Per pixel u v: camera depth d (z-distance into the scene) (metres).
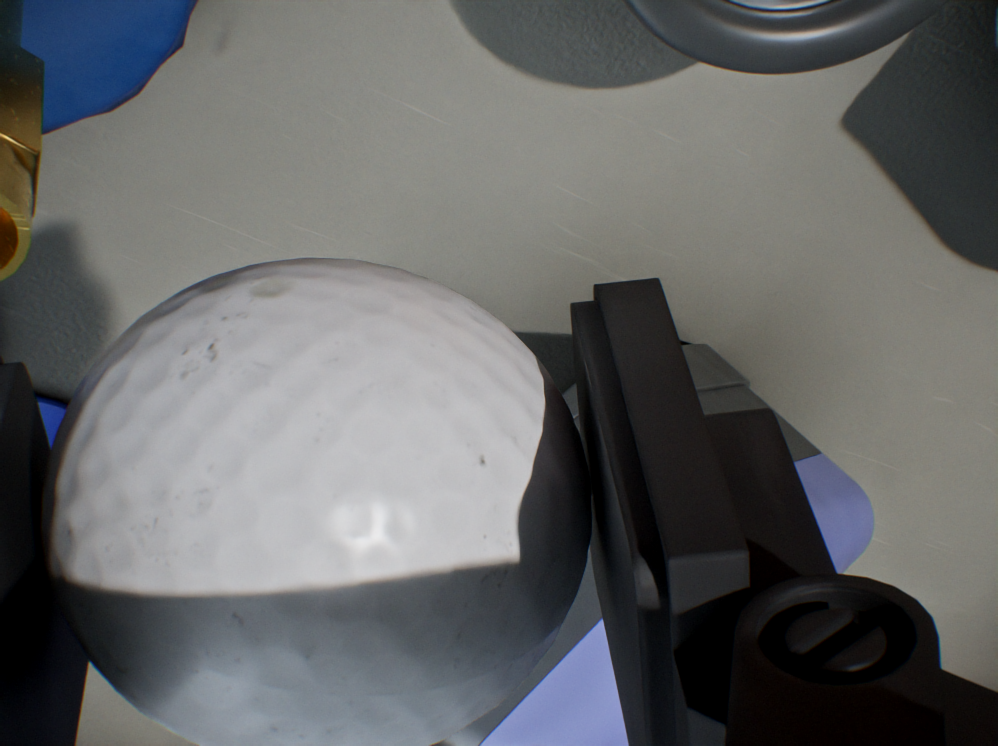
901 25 0.275
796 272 0.360
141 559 0.131
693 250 0.352
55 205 0.323
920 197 0.353
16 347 0.341
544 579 0.138
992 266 0.367
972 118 0.344
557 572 0.139
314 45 0.312
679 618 0.120
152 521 0.131
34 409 0.151
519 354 0.143
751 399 0.349
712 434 0.142
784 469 0.138
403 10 0.311
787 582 0.118
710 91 0.331
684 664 0.120
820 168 0.345
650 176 0.340
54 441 0.144
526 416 0.138
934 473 0.401
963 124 0.344
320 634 0.130
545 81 0.324
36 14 0.272
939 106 0.341
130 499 0.132
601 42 0.321
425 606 0.131
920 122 0.342
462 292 0.350
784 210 0.350
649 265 0.353
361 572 0.129
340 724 0.135
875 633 0.114
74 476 0.137
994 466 0.403
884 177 0.349
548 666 0.316
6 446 0.141
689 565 0.117
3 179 0.208
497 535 0.134
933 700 0.108
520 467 0.136
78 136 0.316
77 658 0.156
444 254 0.343
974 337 0.378
